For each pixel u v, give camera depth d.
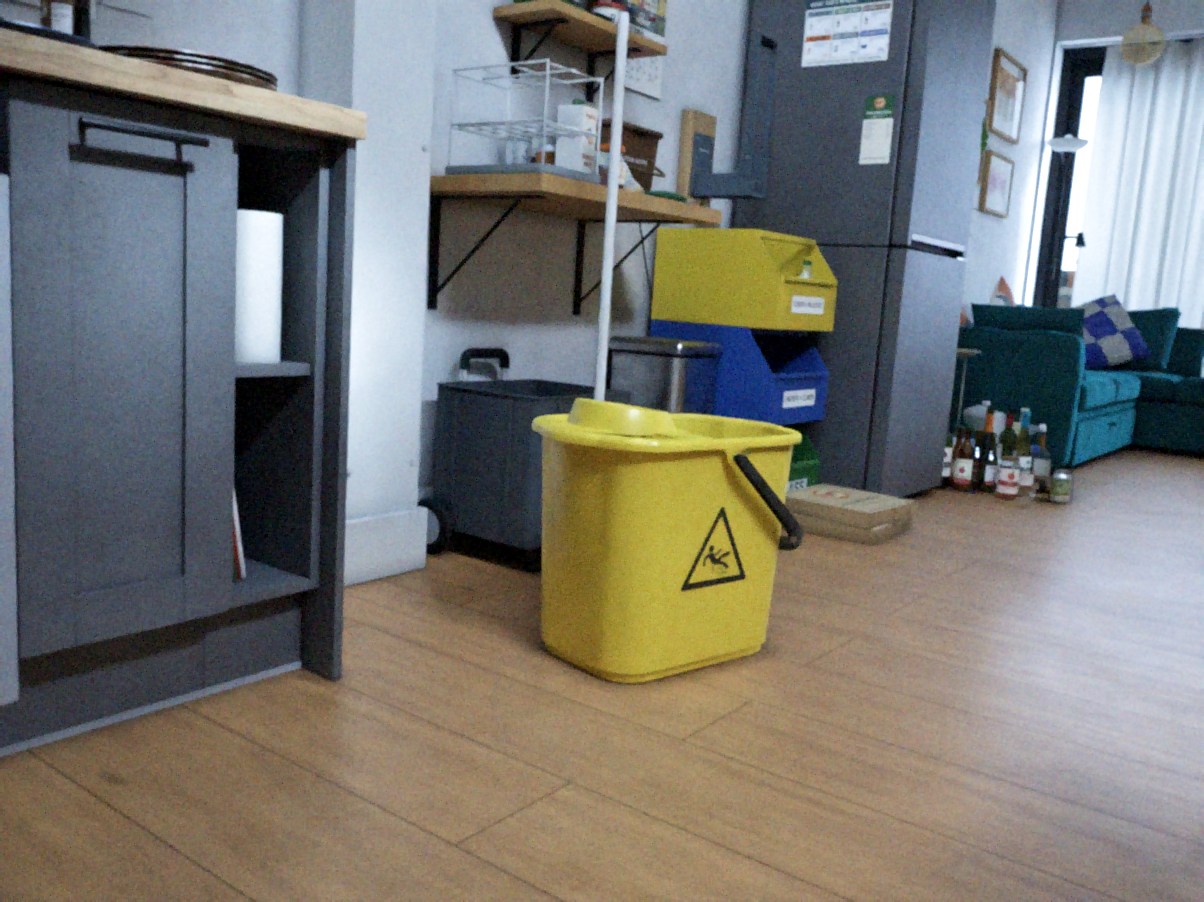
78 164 1.285
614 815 1.317
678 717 1.641
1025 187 6.450
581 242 2.998
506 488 2.396
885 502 3.127
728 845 1.263
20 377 1.257
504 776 1.403
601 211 2.646
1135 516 3.690
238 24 2.047
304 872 1.146
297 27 2.154
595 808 1.332
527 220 2.806
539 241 2.857
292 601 1.713
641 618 1.743
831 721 1.665
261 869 1.146
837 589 2.458
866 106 3.299
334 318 1.622
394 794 1.334
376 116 2.128
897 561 2.778
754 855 1.244
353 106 2.079
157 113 1.348
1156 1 6.148
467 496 2.480
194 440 1.457
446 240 2.577
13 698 1.281
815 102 3.403
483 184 2.310
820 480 3.499
